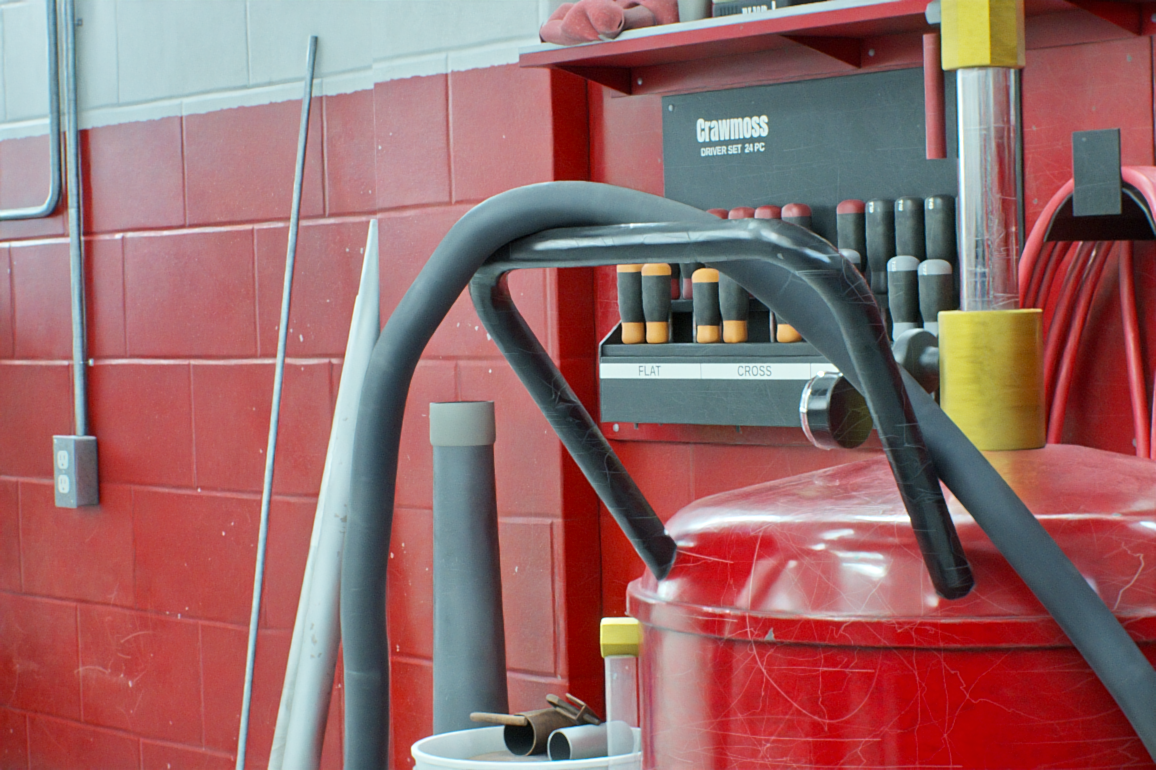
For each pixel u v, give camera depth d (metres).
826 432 1.798
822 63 3.280
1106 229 2.852
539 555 3.677
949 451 1.466
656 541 1.631
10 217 4.904
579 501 3.651
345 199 4.112
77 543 4.798
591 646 3.664
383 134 3.921
